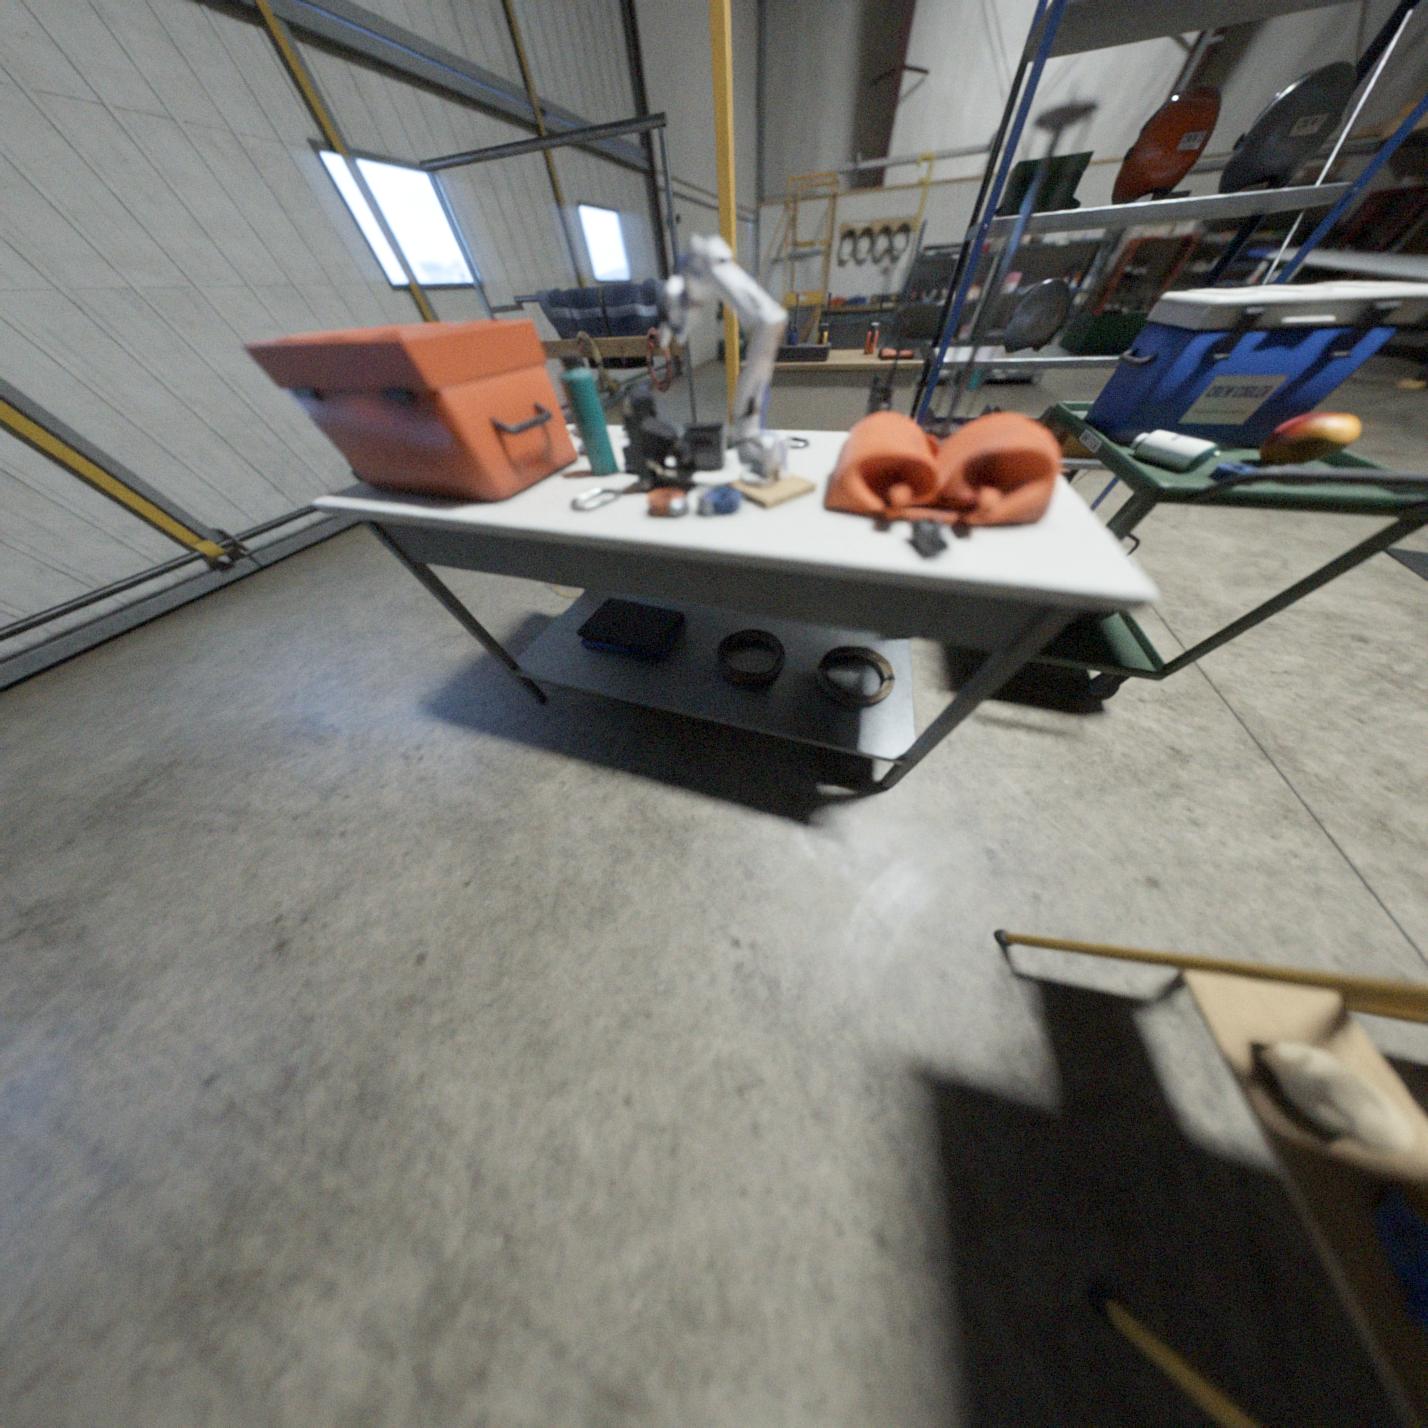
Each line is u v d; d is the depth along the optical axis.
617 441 0.989
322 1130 0.764
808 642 1.375
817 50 7.483
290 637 1.947
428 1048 0.841
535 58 3.496
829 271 4.984
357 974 0.942
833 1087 0.770
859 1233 0.651
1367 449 2.961
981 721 1.372
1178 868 1.012
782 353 1.771
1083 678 1.488
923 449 0.659
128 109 1.772
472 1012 0.880
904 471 0.610
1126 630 1.374
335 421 0.683
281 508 2.532
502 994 0.900
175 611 2.181
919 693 1.477
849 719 1.127
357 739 1.460
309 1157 0.741
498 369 0.650
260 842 1.192
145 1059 0.852
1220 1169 0.678
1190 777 1.186
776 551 0.543
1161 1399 0.544
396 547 0.904
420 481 0.739
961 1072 0.775
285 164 2.245
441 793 1.280
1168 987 0.849
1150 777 1.193
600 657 1.375
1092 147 7.464
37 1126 0.788
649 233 5.596
